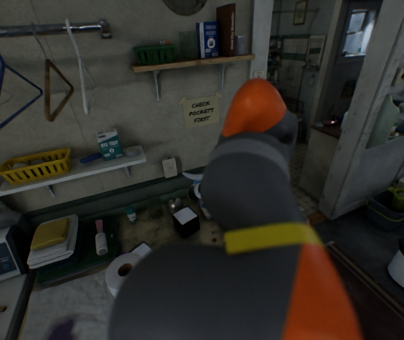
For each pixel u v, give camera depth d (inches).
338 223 85.64
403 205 80.99
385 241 77.26
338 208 84.48
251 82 16.69
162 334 5.89
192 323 5.86
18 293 33.21
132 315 6.48
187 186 51.18
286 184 10.64
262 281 6.59
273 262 7.18
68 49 30.65
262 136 12.62
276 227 8.24
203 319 5.88
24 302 33.63
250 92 16.11
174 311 6.13
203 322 5.83
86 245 39.65
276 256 7.38
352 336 5.99
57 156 37.03
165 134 42.59
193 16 34.50
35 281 35.36
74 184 40.56
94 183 41.97
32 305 31.92
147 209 48.73
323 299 6.40
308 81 136.61
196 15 34.59
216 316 5.88
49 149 36.03
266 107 16.09
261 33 39.20
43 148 35.61
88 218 44.46
